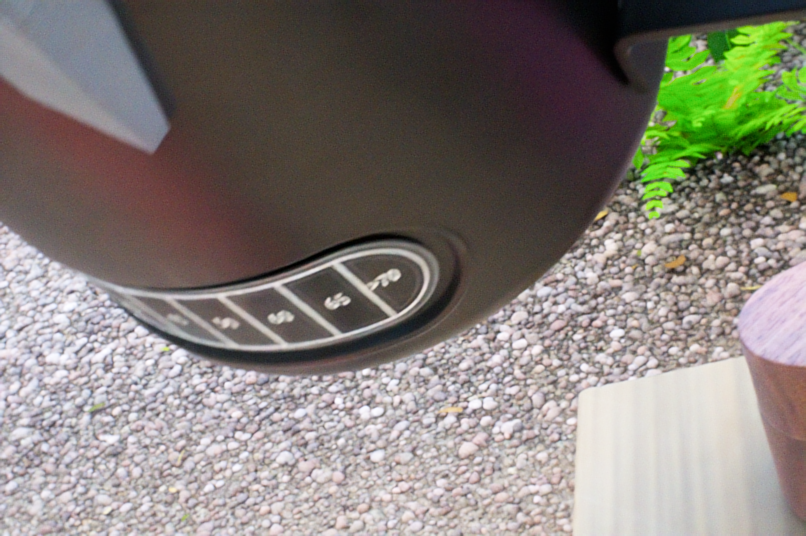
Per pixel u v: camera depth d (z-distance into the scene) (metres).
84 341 2.179
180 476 1.815
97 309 2.259
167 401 1.966
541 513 1.543
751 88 1.965
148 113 0.112
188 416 1.917
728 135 1.915
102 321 2.206
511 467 1.622
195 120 0.131
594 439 0.350
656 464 0.335
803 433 0.288
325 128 0.136
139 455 1.884
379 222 0.148
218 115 0.131
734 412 0.341
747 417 0.338
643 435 0.345
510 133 0.150
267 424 1.847
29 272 2.448
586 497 0.334
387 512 1.627
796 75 2.143
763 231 1.835
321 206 0.144
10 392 2.121
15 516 1.857
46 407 2.059
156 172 0.136
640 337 1.740
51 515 1.836
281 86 0.131
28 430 2.020
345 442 1.758
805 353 0.282
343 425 1.790
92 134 0.130
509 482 1.602
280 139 0.135
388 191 0.145
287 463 1.765
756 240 1.822
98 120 0.112
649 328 1.749
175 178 0.137
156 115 0.113
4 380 2.168
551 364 1.755
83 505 1.823
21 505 1.872
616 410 0.356
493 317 1.874
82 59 0.101
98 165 0.134
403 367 1.846
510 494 1.585
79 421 2.002
